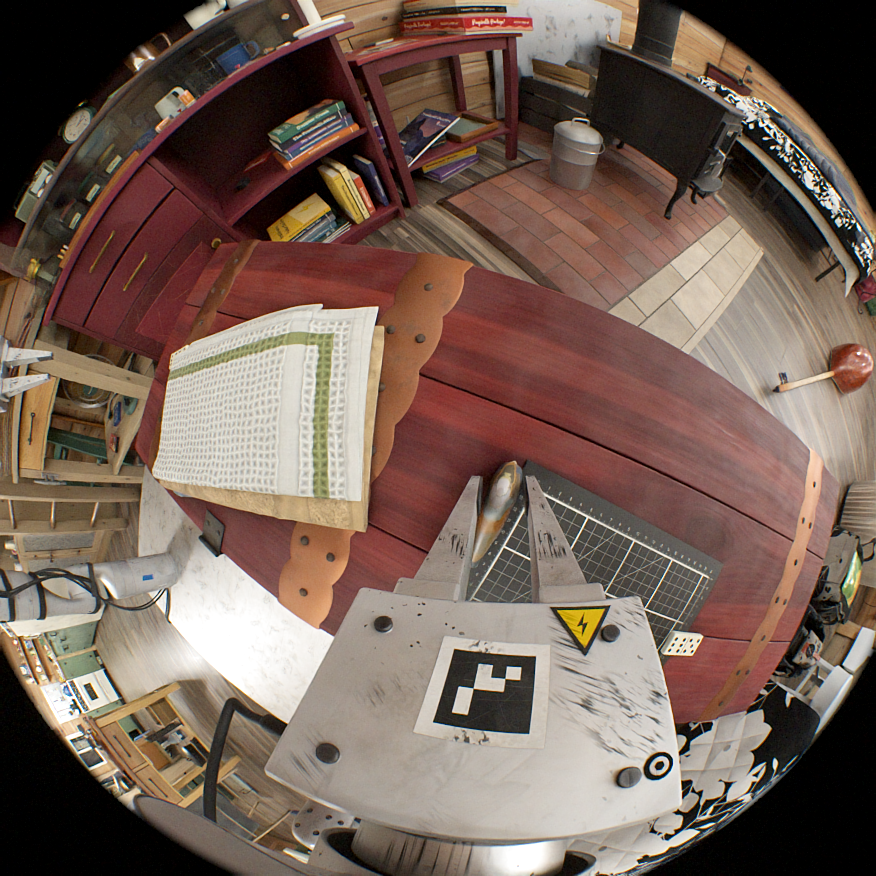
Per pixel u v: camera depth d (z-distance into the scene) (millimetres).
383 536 223
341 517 215
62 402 505
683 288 673
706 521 178
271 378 215
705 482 183
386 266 257
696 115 232
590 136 528
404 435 231
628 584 183
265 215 822
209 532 253
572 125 531
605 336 214
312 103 490
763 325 600
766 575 147
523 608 79
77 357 351
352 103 401
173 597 482
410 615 81
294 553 233
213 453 218
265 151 565
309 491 205
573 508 201
